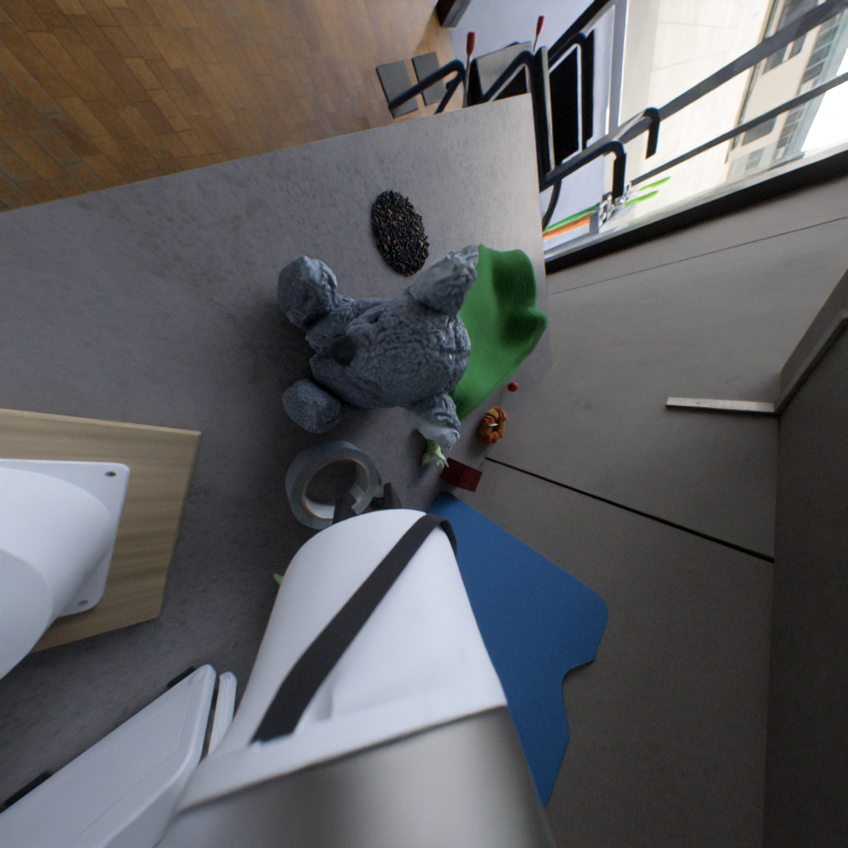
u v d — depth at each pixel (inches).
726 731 7.80
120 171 24.29
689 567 10.91
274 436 9.55
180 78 25.47
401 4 37.89
